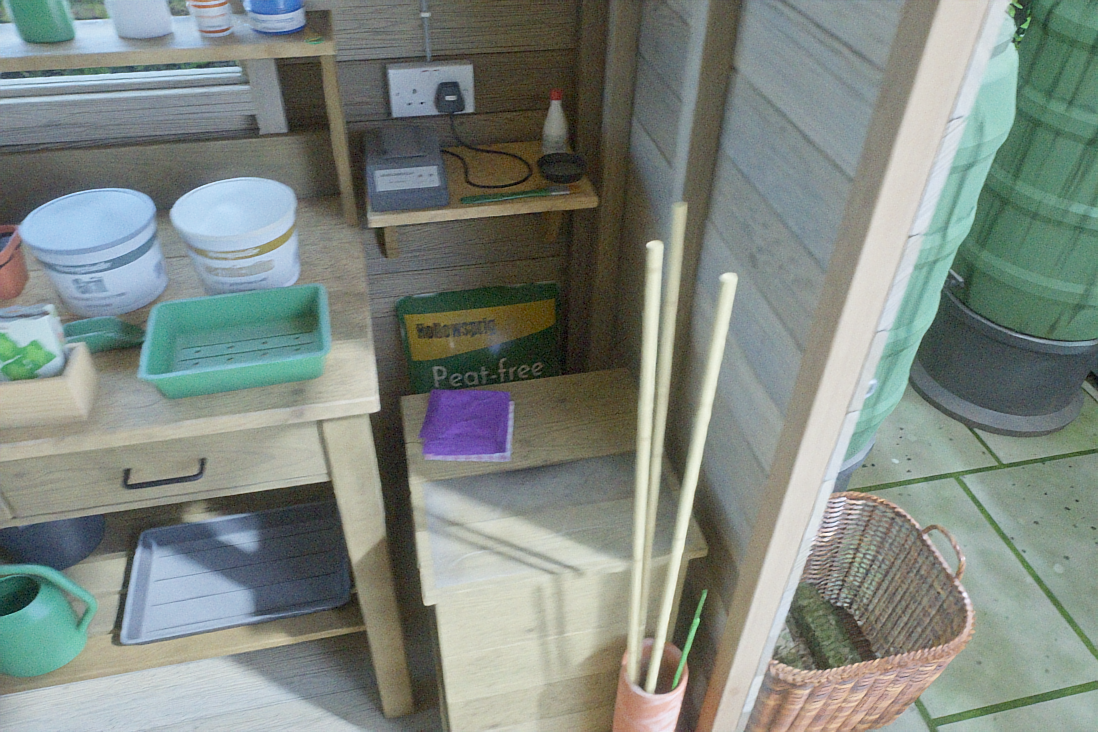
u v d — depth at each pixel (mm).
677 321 1329
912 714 1683
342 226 1415
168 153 1382
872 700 1501
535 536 1215
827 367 838
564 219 1707
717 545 1337
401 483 2083
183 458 1109
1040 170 1902
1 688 1421
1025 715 1687
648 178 1448
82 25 1224
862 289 779
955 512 2097
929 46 630
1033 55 1867
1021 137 1925
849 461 1774
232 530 1677
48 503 1107
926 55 634
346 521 1248
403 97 1438
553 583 1211
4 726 1621
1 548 1644
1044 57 1832
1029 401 2257
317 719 1647
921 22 630
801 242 950
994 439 2303
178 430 1047
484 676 1336
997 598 1902
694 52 1066
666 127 1330
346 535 1270
